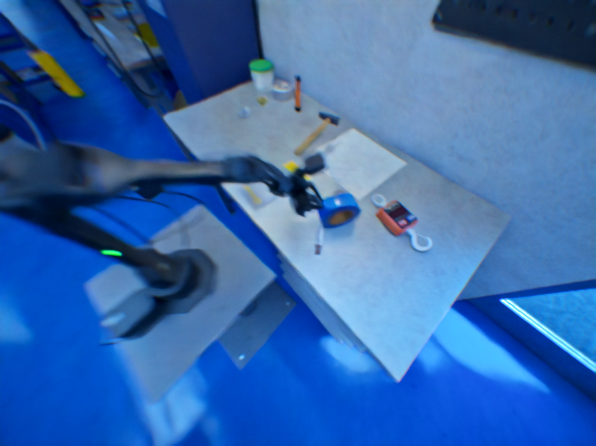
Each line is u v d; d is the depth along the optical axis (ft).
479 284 3.251
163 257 1.671
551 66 1.551
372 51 2.435
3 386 3.762
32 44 3.001
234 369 3.882
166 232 2.206
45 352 4.030
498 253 2.715
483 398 3.668
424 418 3.528
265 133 2.955
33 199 0.677
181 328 1.726
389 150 2.763
